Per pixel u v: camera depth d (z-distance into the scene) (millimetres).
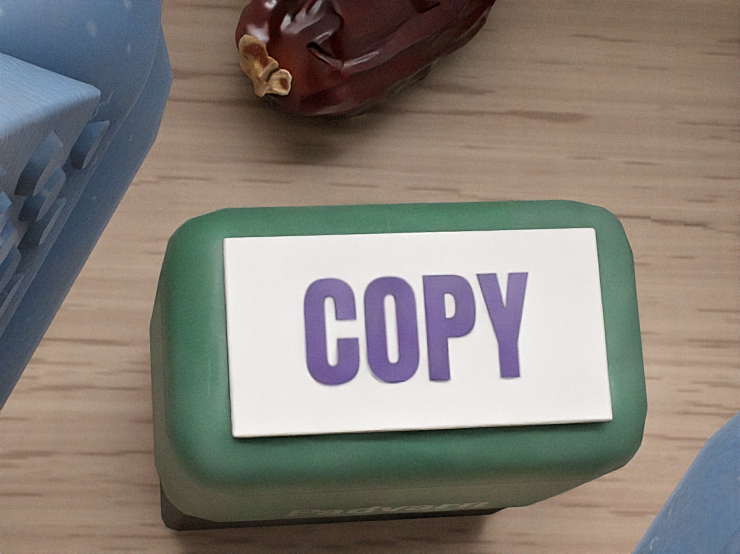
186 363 187
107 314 255
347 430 185
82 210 91
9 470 249
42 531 248
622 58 275
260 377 185
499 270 191
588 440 190
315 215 192
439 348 188
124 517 250
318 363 185
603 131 272
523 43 273
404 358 187
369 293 188
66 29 83
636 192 271
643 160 272
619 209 270
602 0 276
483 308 190
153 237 259
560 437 190
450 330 188
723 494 96
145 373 254
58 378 253
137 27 86
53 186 83
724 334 268
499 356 188
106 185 91
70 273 93
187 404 186
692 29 277
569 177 270
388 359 187
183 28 266
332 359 186
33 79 80
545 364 189
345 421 185
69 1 83
